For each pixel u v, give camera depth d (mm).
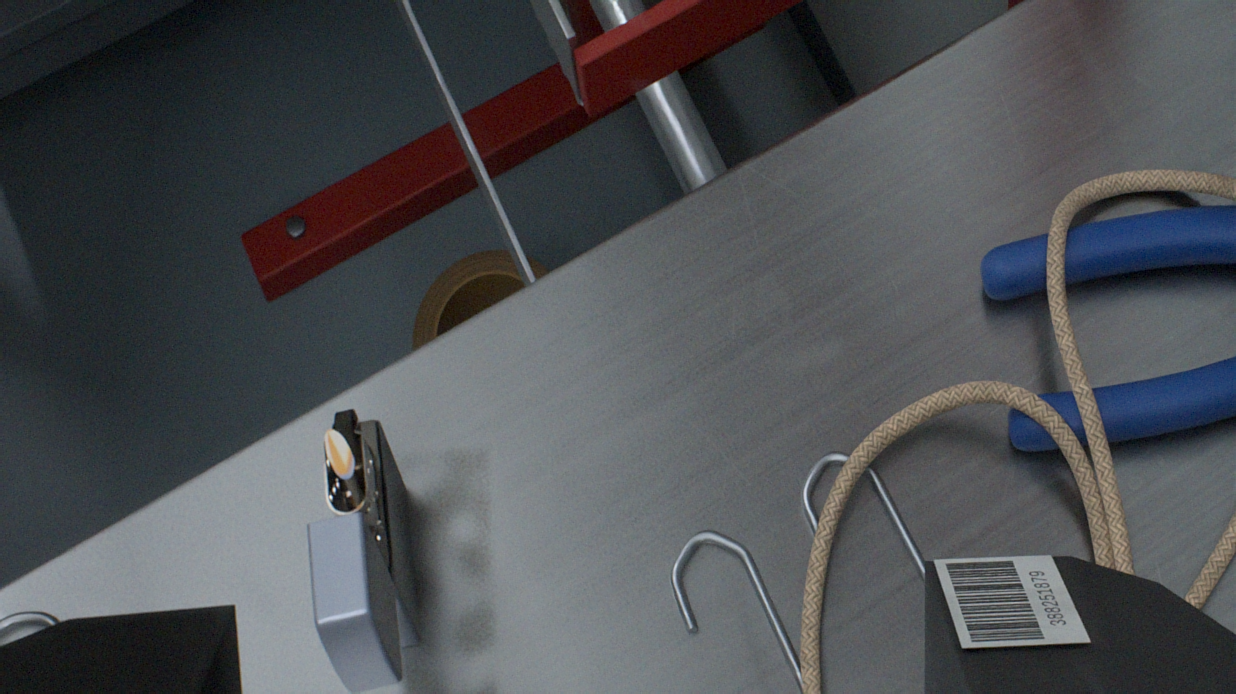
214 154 1611
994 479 552
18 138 1607
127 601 526
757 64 1668
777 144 588
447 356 557
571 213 1607
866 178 585
